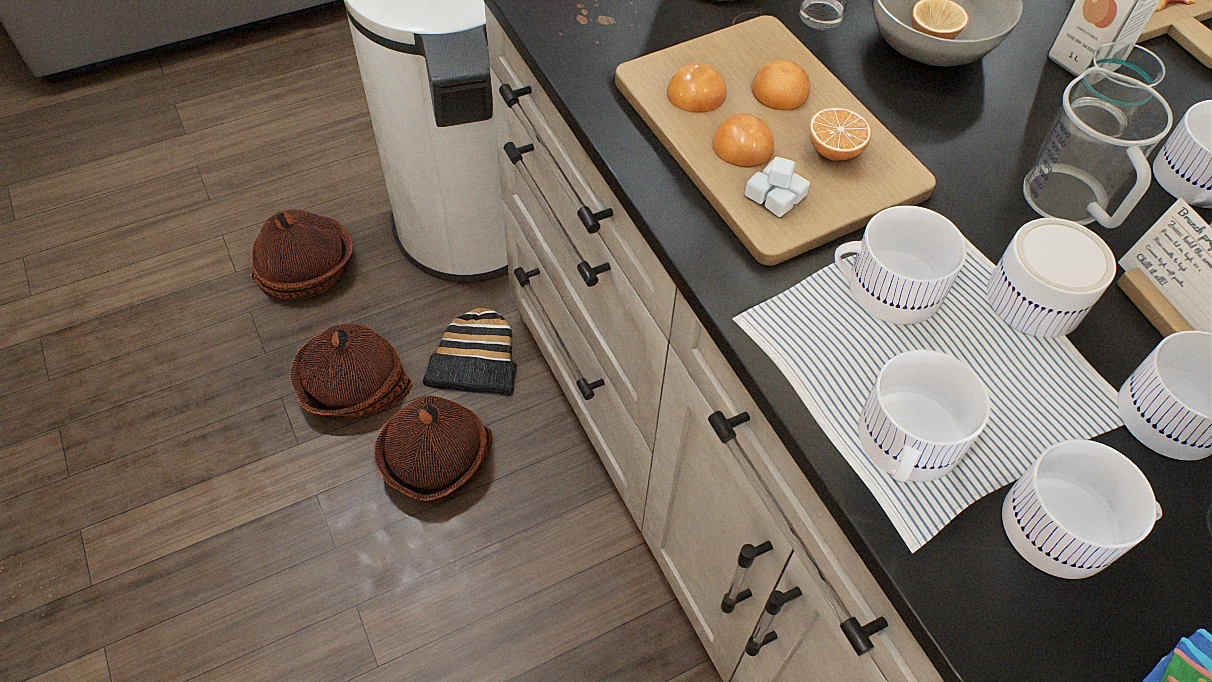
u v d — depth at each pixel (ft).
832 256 3.582
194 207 7.636
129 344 6.883
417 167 6.358
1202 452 3.075
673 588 5.574
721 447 4.000
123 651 5.662
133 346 6.874
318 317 7.061
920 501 3.016
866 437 3.068
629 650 5.739
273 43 8.786
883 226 3.445
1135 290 3.460
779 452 3.530
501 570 5.999
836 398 3.224
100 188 7.723
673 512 5.087
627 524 6.197
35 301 7.075
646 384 4.631
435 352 6.913
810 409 3.196
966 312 3.446
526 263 6.093
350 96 8.415
